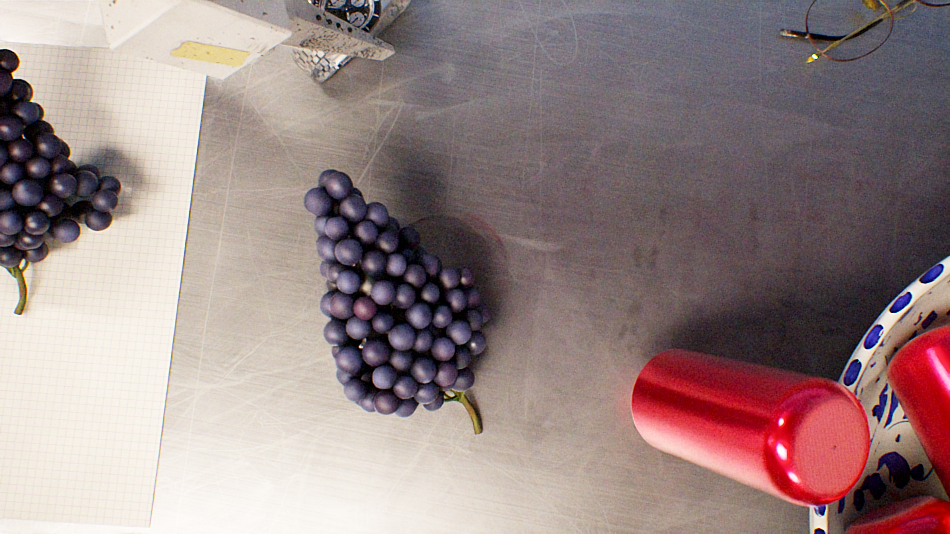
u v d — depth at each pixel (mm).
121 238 549
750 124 563
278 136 561
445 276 490
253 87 566
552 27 573
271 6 411
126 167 556
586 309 544
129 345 538
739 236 551
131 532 522
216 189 555
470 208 554
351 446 530
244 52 420
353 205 465
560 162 559
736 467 416
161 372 536
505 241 550
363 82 567
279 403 534
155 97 564
